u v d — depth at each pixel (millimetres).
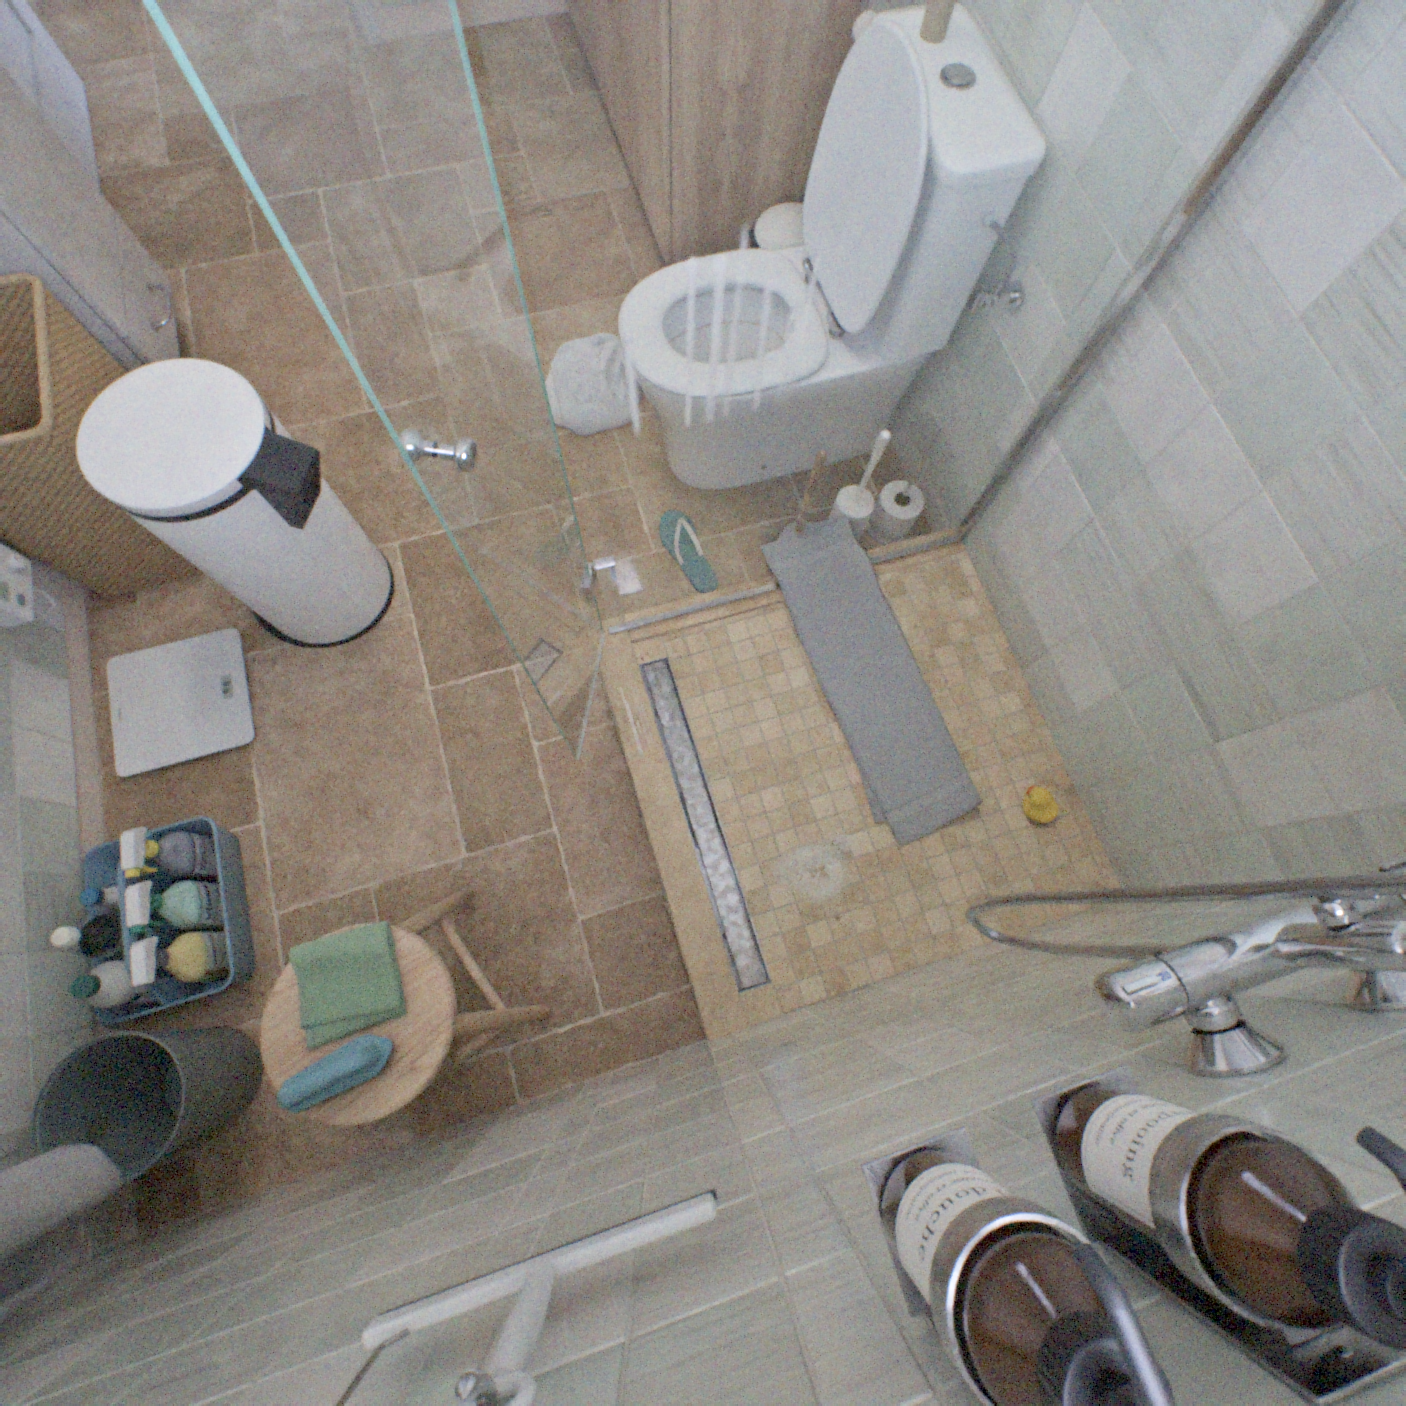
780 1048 1137
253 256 2084
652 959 1575
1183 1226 281
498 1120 1310
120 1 2362
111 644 1730
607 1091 1246
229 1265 906
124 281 1679
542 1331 478
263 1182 1425
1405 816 935
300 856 1607
